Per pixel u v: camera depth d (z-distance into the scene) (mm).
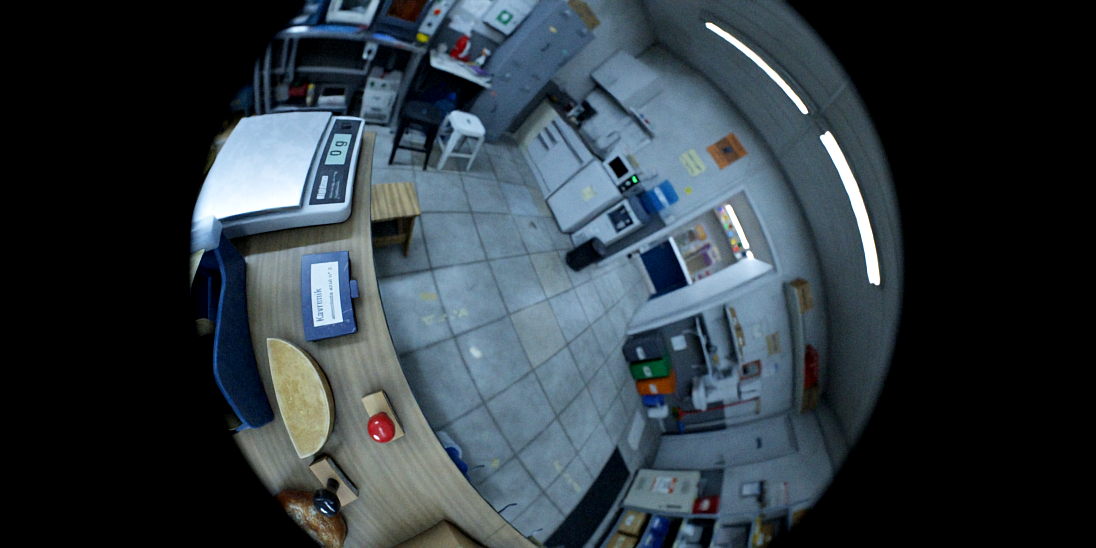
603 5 854
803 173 668
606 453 1356
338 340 145
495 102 1590
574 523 754
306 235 142
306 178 122
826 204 507
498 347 1219
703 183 1627
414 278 1012
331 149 159
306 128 113
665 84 1540
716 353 1563
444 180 1443
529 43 1044
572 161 2058
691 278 6119
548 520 697
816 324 812
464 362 1021
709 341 1783
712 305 1739
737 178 1358
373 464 101
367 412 134
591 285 2350
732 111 1153
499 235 1647
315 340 118
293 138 96
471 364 1044
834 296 583
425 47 683
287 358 74
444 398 841
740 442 1138
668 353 2140
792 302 1001
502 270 1518
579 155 1988
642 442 1777
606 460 1312
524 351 1342
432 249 1167
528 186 2307
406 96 1228
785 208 1039
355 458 89
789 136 621
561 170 2172
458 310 1139
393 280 914
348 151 184
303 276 122
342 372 134
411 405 177
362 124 210
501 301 1394
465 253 1341
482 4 674
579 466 1121
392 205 680
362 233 213
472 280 1297
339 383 125
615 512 995
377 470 99
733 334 1427
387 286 876
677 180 1812
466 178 1633
